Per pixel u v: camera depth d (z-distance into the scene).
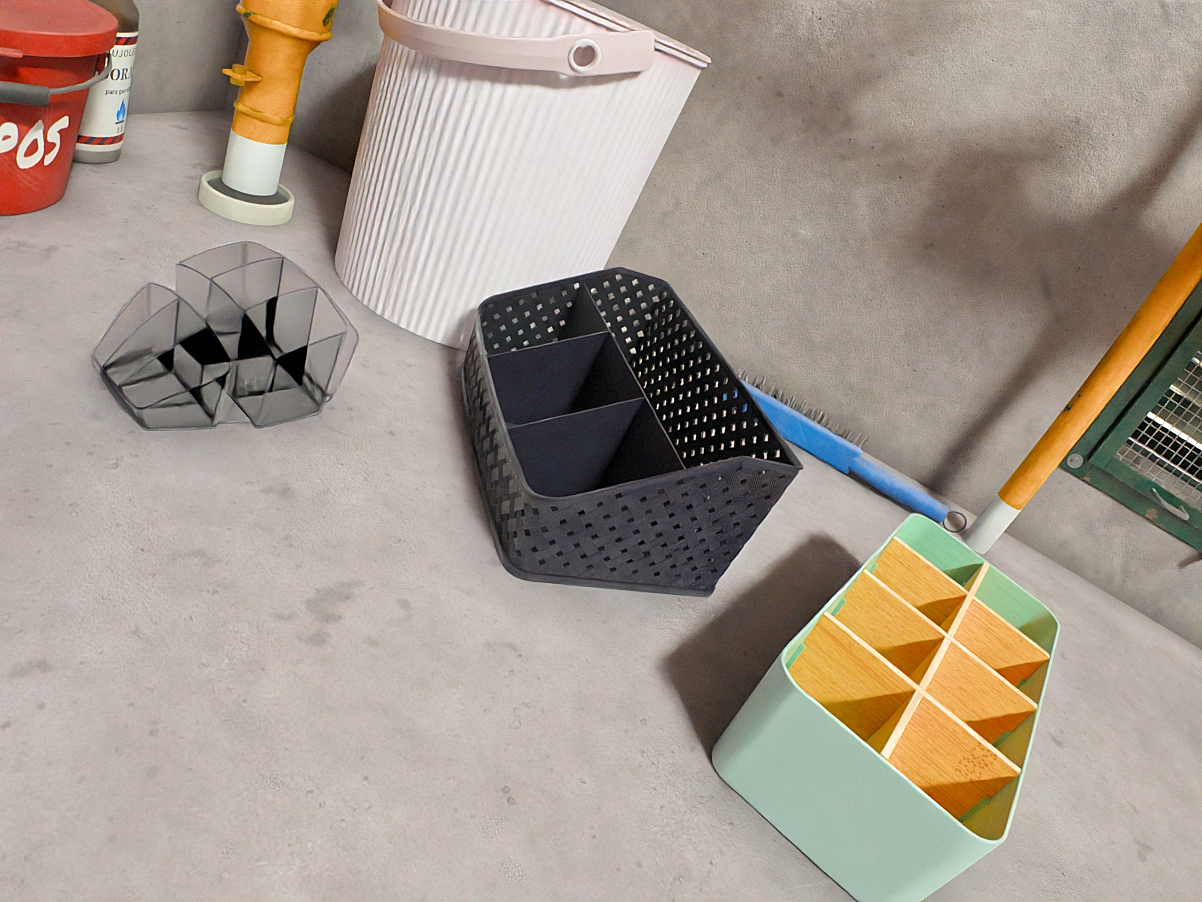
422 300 0.725
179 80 0.955
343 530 0.493
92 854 0.281
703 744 0.473
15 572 0.363
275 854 0.316
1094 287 0.820
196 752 0.336
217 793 0.325
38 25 0.544
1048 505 0.937
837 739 0.399
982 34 0.753
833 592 0.679
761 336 0.965
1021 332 0.866
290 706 0.377
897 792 0.385
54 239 0.617
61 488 0.419
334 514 0.501
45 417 0.455
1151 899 0.513
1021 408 0.900
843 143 0.843
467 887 0.340
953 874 0.384
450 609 0.477
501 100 0.619
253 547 0.449
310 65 0.995
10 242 0.586
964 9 0.748
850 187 0.861
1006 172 0.802
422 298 0.724
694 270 0.957
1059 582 0.915
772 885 0.407
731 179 0.898
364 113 1.001
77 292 0.572
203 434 0.508
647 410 0.565
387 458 0.572
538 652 0.479
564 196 0.683
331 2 0.707
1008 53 0.753
